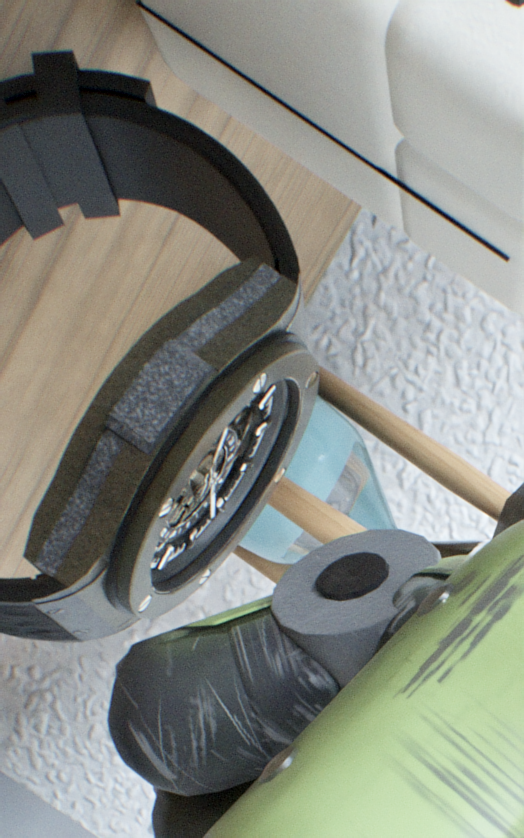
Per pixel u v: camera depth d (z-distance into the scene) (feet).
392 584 0.288
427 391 1.058
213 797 0.331
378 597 0.285
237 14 0.447
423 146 0.452
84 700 1.171
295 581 0.300
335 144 0.506
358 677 0.165
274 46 0.453
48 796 1.201
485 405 1.055
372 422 0.877
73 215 0.590
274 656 0.287
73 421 0.731
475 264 0.535
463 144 0.428
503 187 0.440
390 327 1.050
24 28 0.475
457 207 0.487
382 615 0.279
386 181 0.511
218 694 0.286
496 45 0.390
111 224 0.628
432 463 0.877
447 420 1.062
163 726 0.286
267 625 0.291
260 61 0.474
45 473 0.741
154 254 0.693
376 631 0.278
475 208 0.478
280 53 0.455
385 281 1.041
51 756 1.190
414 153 0.472
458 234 0.514
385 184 0.515
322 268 0.973
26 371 0.642
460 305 1.038
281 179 0.790
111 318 0.693
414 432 0.878
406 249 1.033
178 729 0.286
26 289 0.593
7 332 0.601
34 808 1.007
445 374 1.053
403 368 1.057
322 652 0.284
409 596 0.279
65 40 0.502
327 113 0.480
